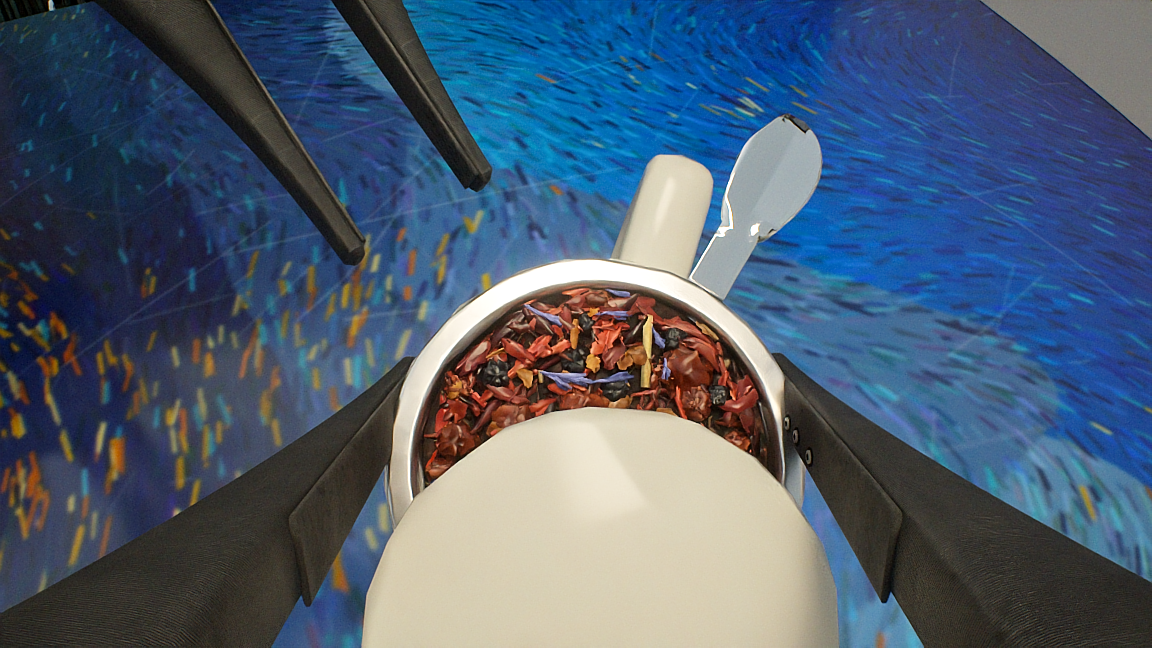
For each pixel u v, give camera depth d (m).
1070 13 0.760
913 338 0.496
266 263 0.525
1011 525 0.084
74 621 0.066
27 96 0.684
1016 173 0.634
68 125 0.645
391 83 0.170
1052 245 0.569
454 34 0.758
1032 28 0.821
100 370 0.455
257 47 0.739
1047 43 0.804
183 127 0.640
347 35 0.755
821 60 0.749
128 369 0.457
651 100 0.681
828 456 0.119
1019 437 0.444
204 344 0.473
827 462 0.120
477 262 0.531
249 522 0.090
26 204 0.567
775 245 0.554
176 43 0.141
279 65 0.713
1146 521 0.402
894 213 0.585
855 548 0.106
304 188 0.148
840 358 0.483
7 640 0.062
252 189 0.581
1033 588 0.071
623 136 0.640
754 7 0.827
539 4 0.810
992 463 0.431
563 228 0.558
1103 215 0.601
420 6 0.802
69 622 0.066
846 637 0.360
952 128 0.677
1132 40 0.688
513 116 0.656
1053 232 0.581
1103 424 0.451
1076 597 0.068
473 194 0.582
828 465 0.119
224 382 0.454
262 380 0.456
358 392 0.453
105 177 0.591
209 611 0.073
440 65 0.714
